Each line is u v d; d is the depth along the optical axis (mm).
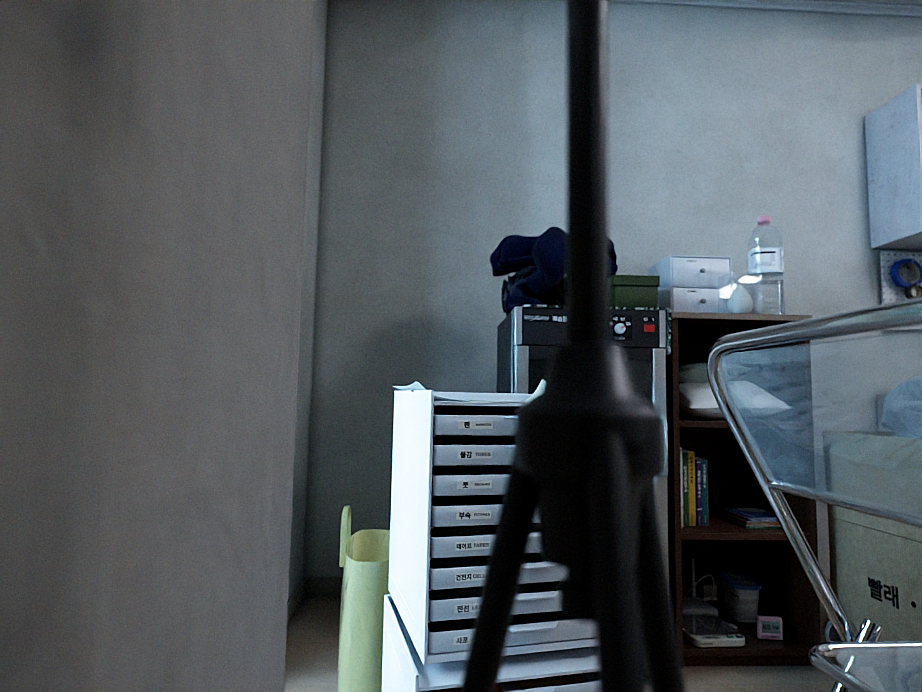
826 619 1910
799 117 2307
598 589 204
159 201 292
